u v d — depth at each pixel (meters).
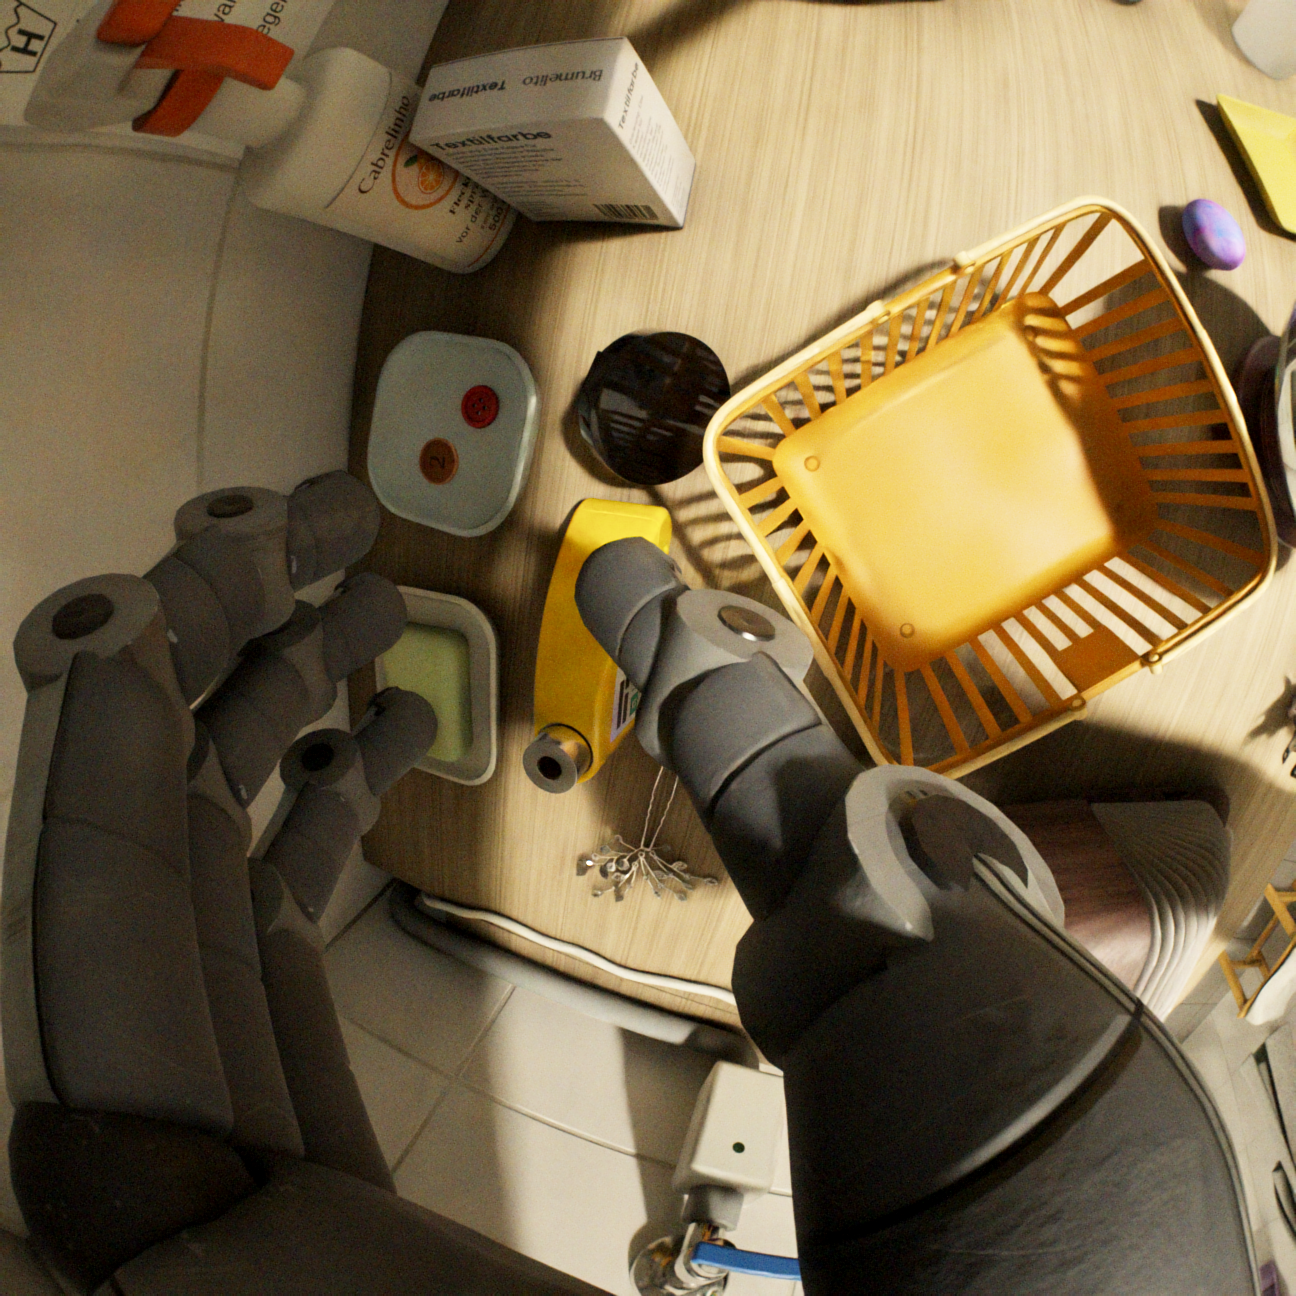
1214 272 0.131
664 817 0.304
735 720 0.056
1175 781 0.212
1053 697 0.160
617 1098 0.323
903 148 0.169
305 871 0.074
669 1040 0.342
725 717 0.057
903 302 0.134
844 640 0.249
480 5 0.180
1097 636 0.164
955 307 0.189
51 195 0.073
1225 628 0.184
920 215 0.179
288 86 0.096
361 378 0.279
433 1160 0.254
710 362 0.197
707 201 0.203
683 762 0.061
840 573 0.231
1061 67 0.116
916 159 0.169
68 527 0.150
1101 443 0.183
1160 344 0.159
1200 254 0.123
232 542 0.056
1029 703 0.229
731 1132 0.258
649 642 0.071
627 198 0.183
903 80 0.153
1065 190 0.150
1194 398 0.160
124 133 0.086
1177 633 0.135
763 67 0.170
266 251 0.193
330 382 0.267
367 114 0.122
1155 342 0.160
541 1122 0.296
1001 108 0.143
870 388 0.203
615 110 0.123
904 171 0.173
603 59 0.112
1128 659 0.145
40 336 0.106
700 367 0.197
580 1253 0.214
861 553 0.231
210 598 0.051
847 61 0.157
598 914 0.349
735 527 0.248
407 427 0.274
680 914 0.328
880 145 0.171
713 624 0.065
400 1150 0.253
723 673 0.060
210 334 0.187
